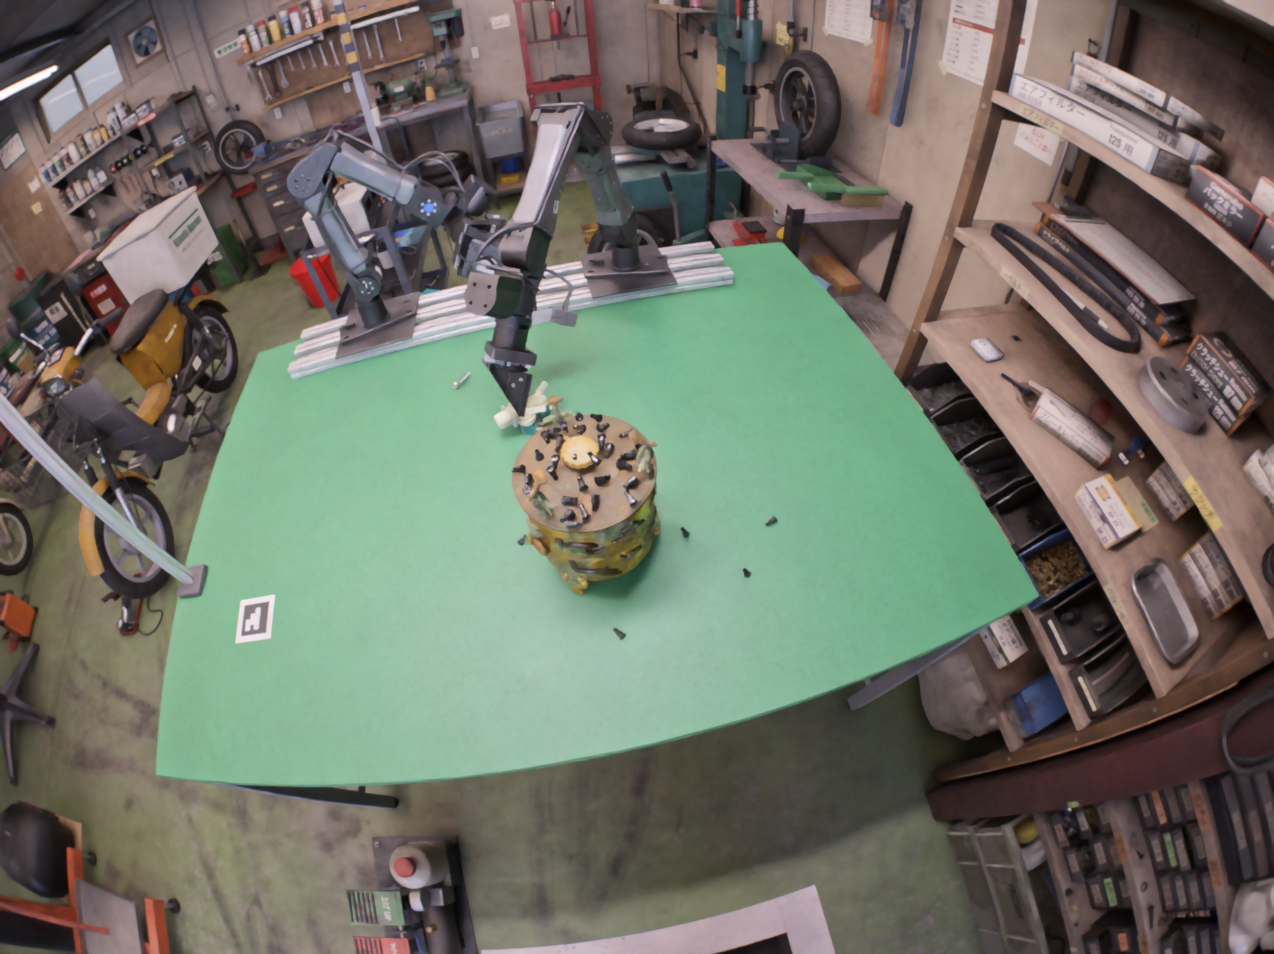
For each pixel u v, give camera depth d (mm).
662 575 680
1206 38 280
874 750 1170
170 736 513
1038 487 853
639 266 1079
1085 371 837
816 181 1388
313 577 697
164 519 1629
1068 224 648
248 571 704
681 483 773
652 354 963
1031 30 659
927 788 1075
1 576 1548
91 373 2785
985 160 656
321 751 529
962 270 1217
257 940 793
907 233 1410
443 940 831
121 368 2723
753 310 1037
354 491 799
